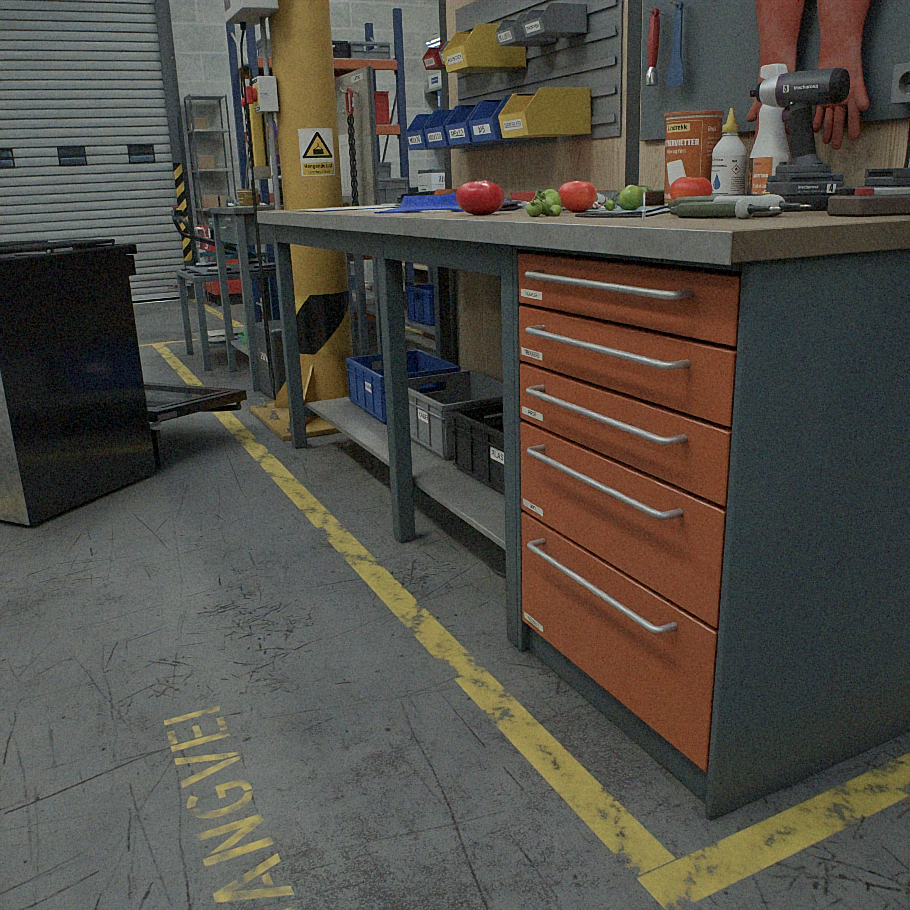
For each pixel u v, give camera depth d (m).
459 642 1.878
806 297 1.125
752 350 1.106
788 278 1.102
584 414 1.386
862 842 1.262
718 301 1.128
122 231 7.874
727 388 1.139
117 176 7.737
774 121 1.733
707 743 1.298
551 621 1.683
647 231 1.162
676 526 1.284
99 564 2.343
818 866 1.222
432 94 8.891
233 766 1.494
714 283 1.129
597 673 1.557
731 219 1.274
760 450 1.159
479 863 1.258
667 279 1.212
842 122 1.664
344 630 1.947
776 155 1.730
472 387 2.940
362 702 1.670
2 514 2.644
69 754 1.538
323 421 3.614
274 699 1.690
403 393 2.297
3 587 2.221
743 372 1.109
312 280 3.503
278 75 3.302
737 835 1.289
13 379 2.498
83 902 1.206
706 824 1.316
